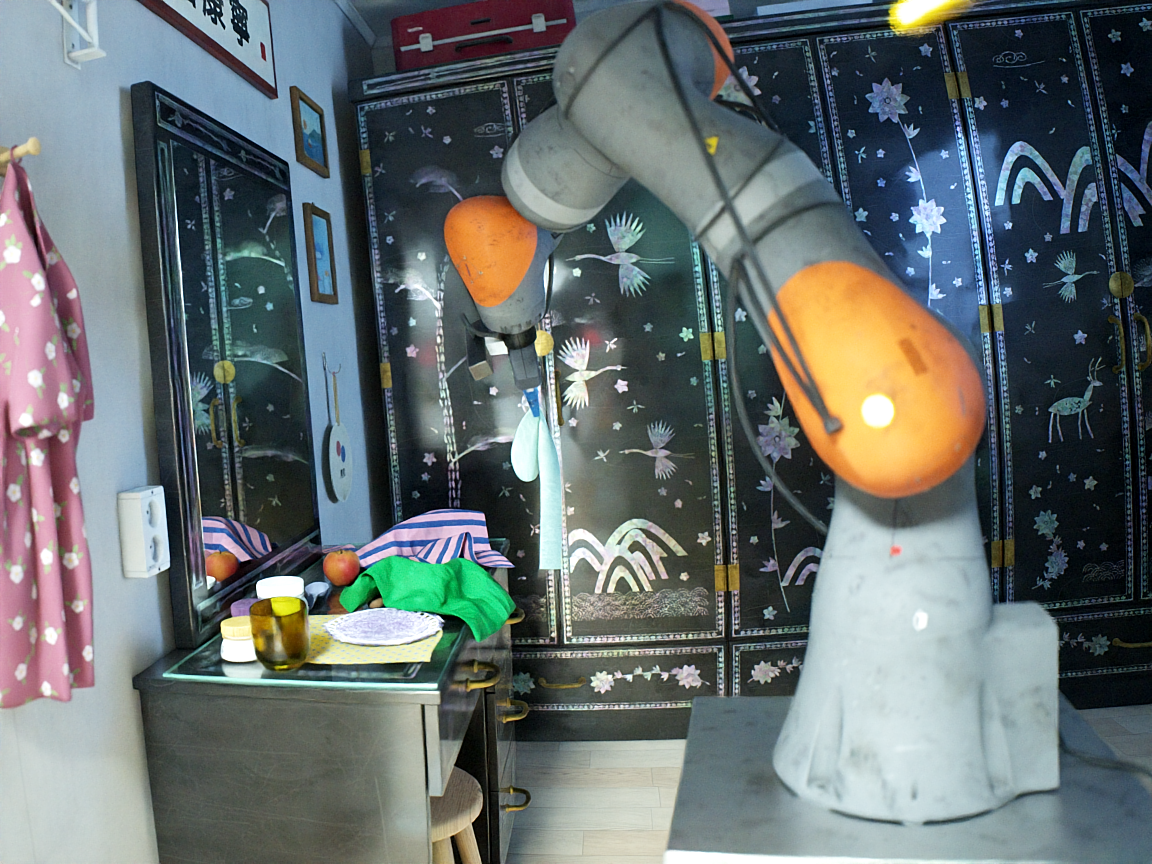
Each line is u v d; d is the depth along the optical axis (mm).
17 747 954
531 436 1360
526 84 2340
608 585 2250
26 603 929
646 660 2206
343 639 1237
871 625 663
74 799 1041
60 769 1024
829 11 2031
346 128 2686
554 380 2312
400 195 2470
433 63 2594
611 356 2257
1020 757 599
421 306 2447
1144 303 1726
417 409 2449
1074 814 544
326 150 2371
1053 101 1812
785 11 2258
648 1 847
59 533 1009
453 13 2571
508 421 2356
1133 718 1676
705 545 2158
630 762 2120
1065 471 1802
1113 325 1758
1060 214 1812
